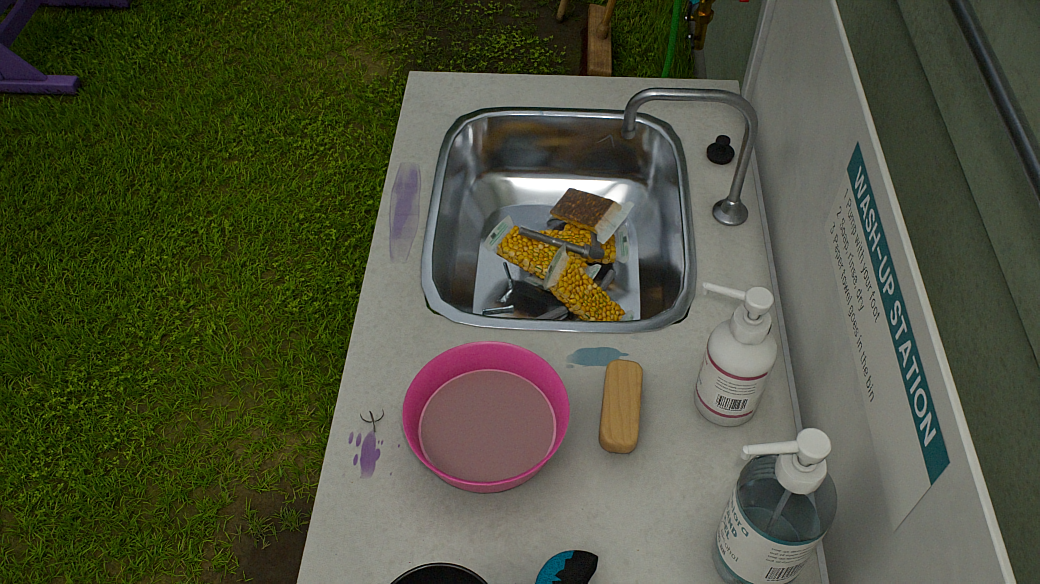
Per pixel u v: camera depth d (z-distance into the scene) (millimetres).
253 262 2028
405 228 998
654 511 777
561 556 716
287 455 1708
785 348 908
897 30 976
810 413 823
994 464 717
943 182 842
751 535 651
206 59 2525
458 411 804
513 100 1143
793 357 888
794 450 589
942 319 822
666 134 1096
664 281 1063
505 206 1190
